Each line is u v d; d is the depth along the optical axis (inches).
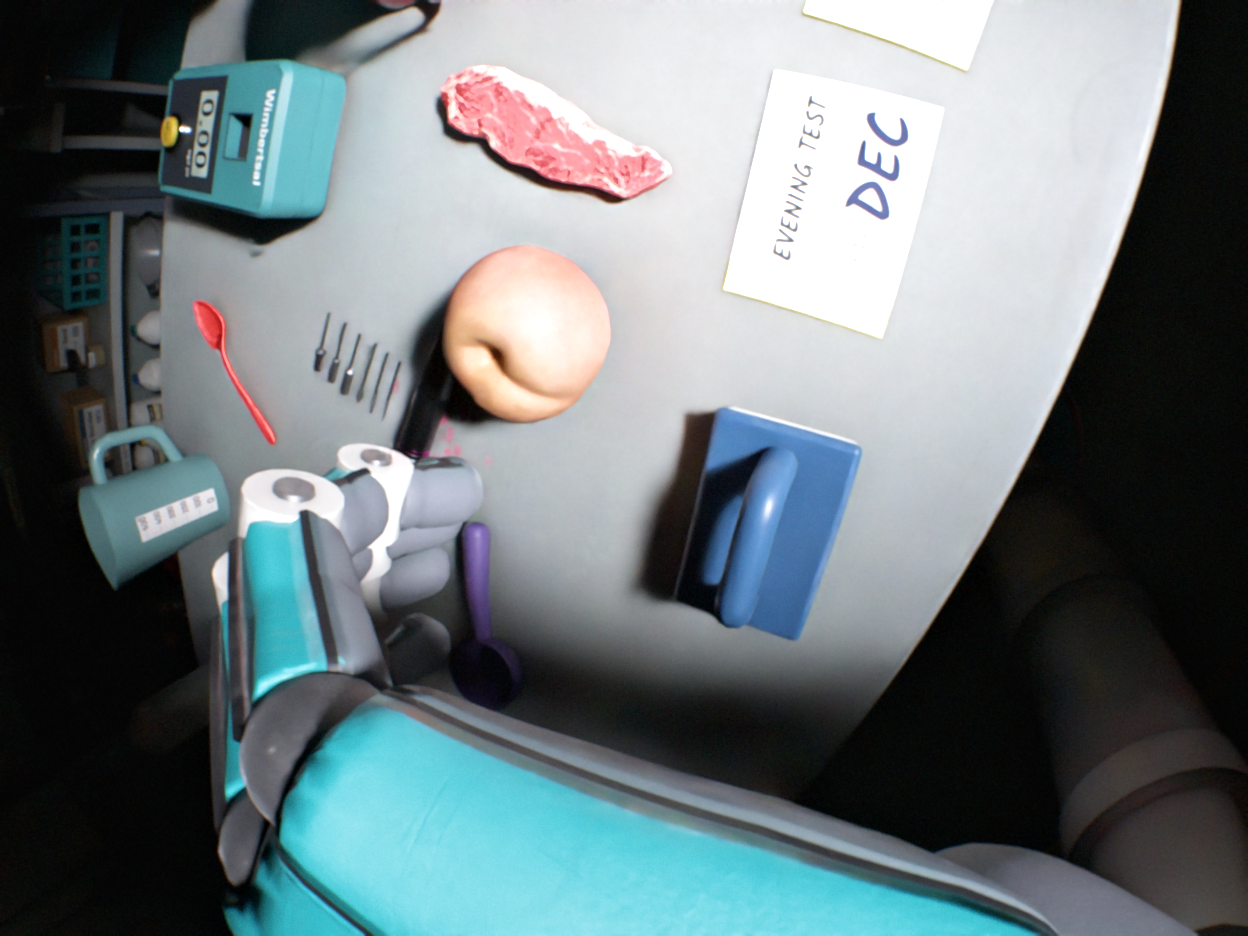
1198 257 25.97
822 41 7.85
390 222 12.86
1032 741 41.41
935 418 9.14
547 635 14.60
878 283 8.86
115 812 75.74
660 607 12.84
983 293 8.14
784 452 9.57
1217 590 30.68
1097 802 8.06
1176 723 7.98
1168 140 24.46
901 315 8.89
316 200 12.93
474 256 12.16
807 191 8.87
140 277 60.70
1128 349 30.53
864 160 8.27
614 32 9.26
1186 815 6.38
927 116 7.55
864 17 7.36
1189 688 8.86
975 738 43.94
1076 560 14.28
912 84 7.49
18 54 33.22
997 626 40.65
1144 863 6.39
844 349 9.52
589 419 12.17
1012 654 15.27
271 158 11.26
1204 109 22.09
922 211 8.17
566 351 9.21
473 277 9.15
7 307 50.17
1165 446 30.81
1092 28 5.71
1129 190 6.40
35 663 68.62
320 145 12.16
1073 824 8.50
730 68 8.68
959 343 8.58
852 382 9.63
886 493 9.92
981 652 41.83
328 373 15.33
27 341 54.49
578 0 9.28
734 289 10.00
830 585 10.93
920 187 8.02
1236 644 30.40
